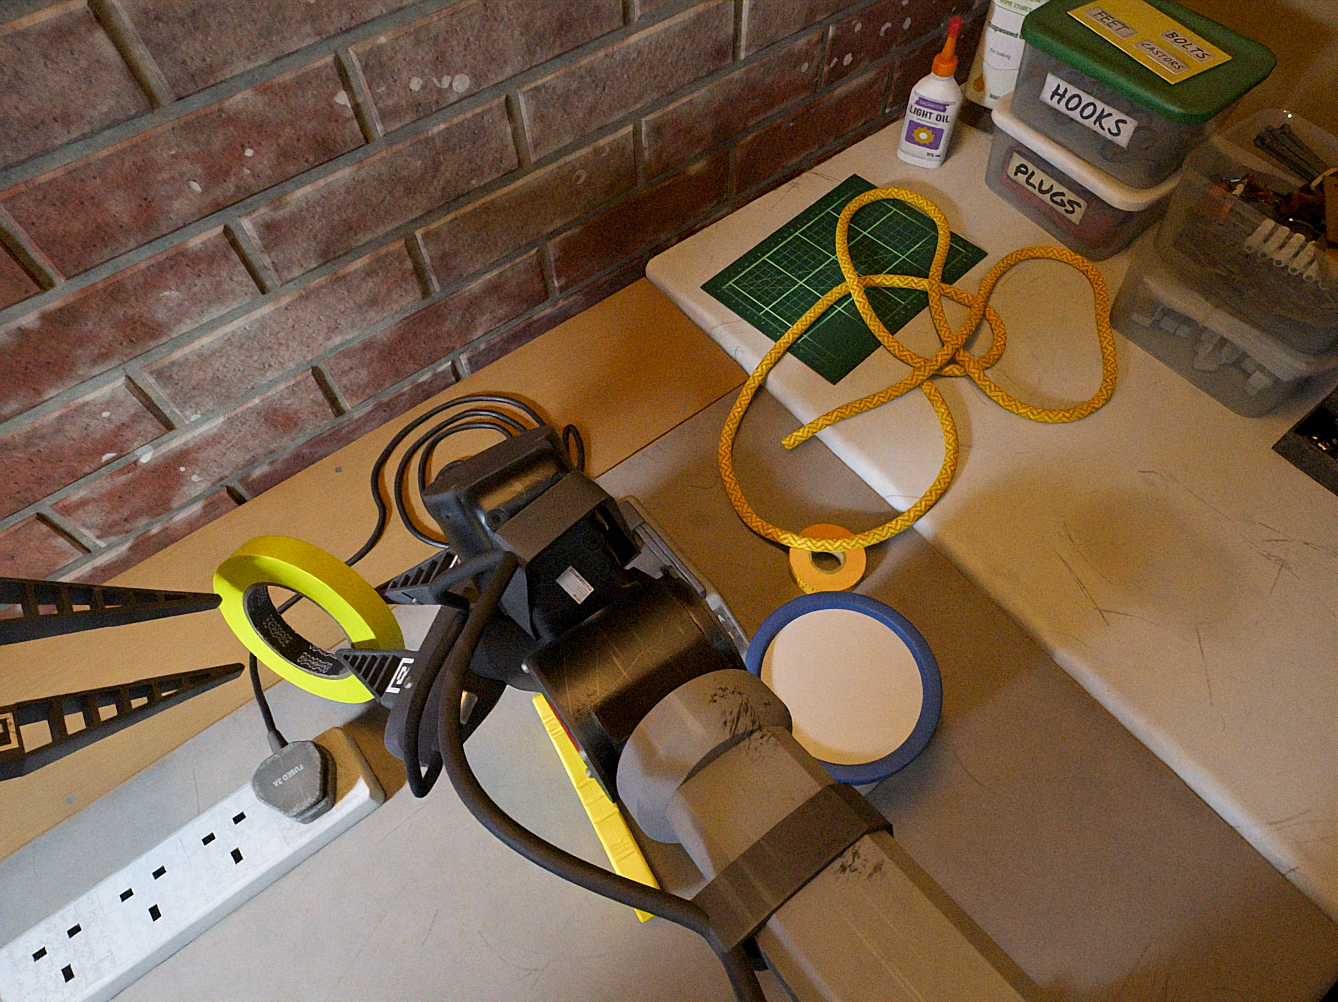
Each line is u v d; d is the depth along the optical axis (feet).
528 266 2.531
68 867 1.960
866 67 2.892
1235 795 1.936
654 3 2.168
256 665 2.164
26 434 1.913
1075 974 1.810
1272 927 1.847
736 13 2.369
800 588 2.276
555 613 0.987
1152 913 1.866
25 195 1.586
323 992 1.821
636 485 2.457
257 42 1.652
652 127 2.454
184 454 2.219
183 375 2.055
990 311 2.647
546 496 0.946
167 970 1.848
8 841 1.994
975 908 1.878
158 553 2.378
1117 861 1.921
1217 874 1.903
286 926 1.888
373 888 1.924
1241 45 2.411
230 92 1.694
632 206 2.632
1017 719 2.089
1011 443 2.438
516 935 1.869
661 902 0.666
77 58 1.491
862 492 2.430
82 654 2.229
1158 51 2.384
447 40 1.890
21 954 1.779
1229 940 1.836
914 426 2.475
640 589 0.921
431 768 1.218
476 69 1.982
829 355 2.608
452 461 2.516
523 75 2.083
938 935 0.609
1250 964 1.812
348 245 2.097
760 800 0.729
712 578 2.301
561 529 0.923
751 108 2.660
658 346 2.726
